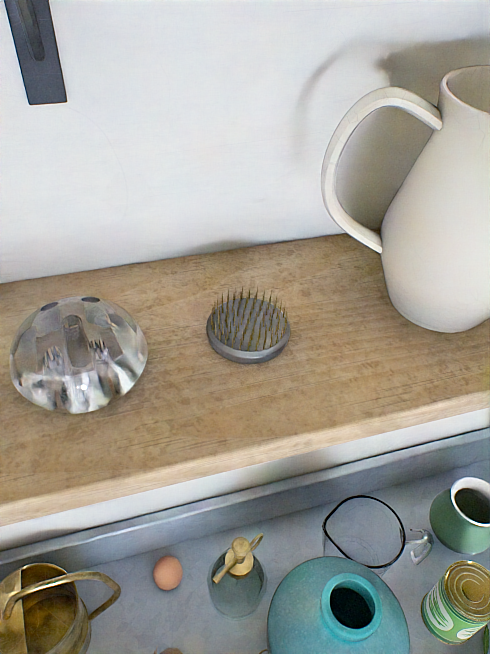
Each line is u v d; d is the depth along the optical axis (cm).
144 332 39.9
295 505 86.0
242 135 40.4
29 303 41.5
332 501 89.2
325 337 40.3
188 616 76.4
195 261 46.1
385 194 48.5
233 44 35.6
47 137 36.4
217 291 43.4
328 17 36.2
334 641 57.3
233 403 35.6
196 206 43.6
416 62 40.3
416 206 35.6
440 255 35.0
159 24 33.5
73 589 71.7
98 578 64.9
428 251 35.5
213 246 47.0
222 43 35.4
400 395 36.6
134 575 80.0
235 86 37.6
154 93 36.4
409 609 78.2
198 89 37.0
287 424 34.6
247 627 75.7
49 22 31.3
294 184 44.9
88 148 37.7
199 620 76.0
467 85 35.3
